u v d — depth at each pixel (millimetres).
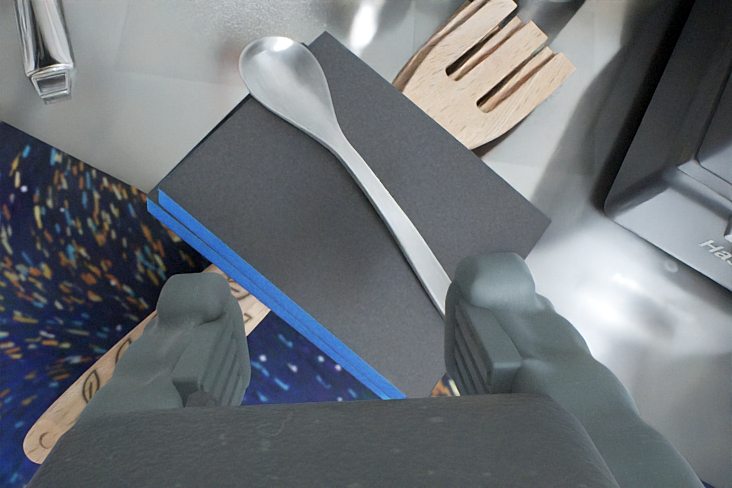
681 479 74
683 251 273
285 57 223
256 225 209
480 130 271
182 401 111
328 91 220
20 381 262
